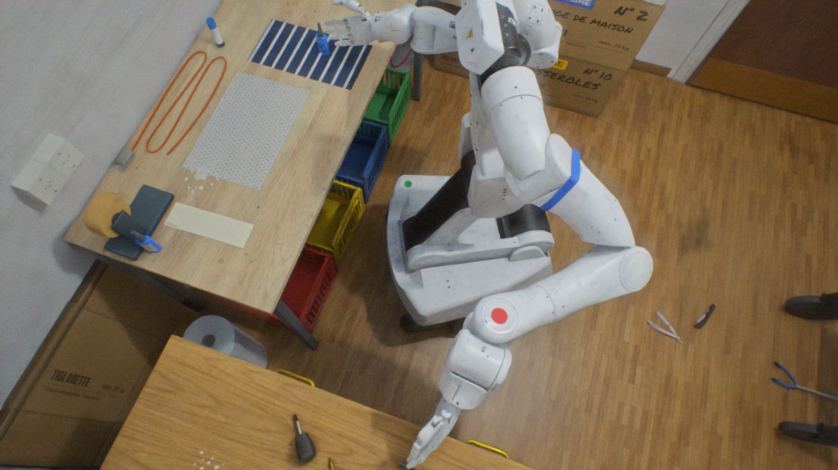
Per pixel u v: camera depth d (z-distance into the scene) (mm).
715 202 2178
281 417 982
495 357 791
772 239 2109
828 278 2041
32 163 1109
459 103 2386
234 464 949
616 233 871
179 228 1272
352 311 1985
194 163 1349
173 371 1016
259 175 1335
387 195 2190
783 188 2206
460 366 793
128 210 1178
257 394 999
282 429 973
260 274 1225
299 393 1000
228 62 1486
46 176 1117
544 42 1157
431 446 862
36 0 1016
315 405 991
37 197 1112
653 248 2093
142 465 948
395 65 2469
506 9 865
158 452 957
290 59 1490
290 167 1344
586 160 2261
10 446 1261
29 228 1169
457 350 788
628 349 1927
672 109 2373
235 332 1564
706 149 2285
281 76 1466
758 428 1815
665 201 2180
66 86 1146
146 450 958
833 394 1862
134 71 1333
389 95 2390
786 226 2133
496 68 861
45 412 1332
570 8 1867
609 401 1852
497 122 846
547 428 1815
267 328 1958
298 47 1508
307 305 1769
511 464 949
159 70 1423
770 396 1859
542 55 1198
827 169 2244
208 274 1225
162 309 1651
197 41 1518
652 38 2286
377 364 1904
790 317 1977
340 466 947
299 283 2022
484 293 1624
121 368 1542
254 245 1255
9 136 1051
